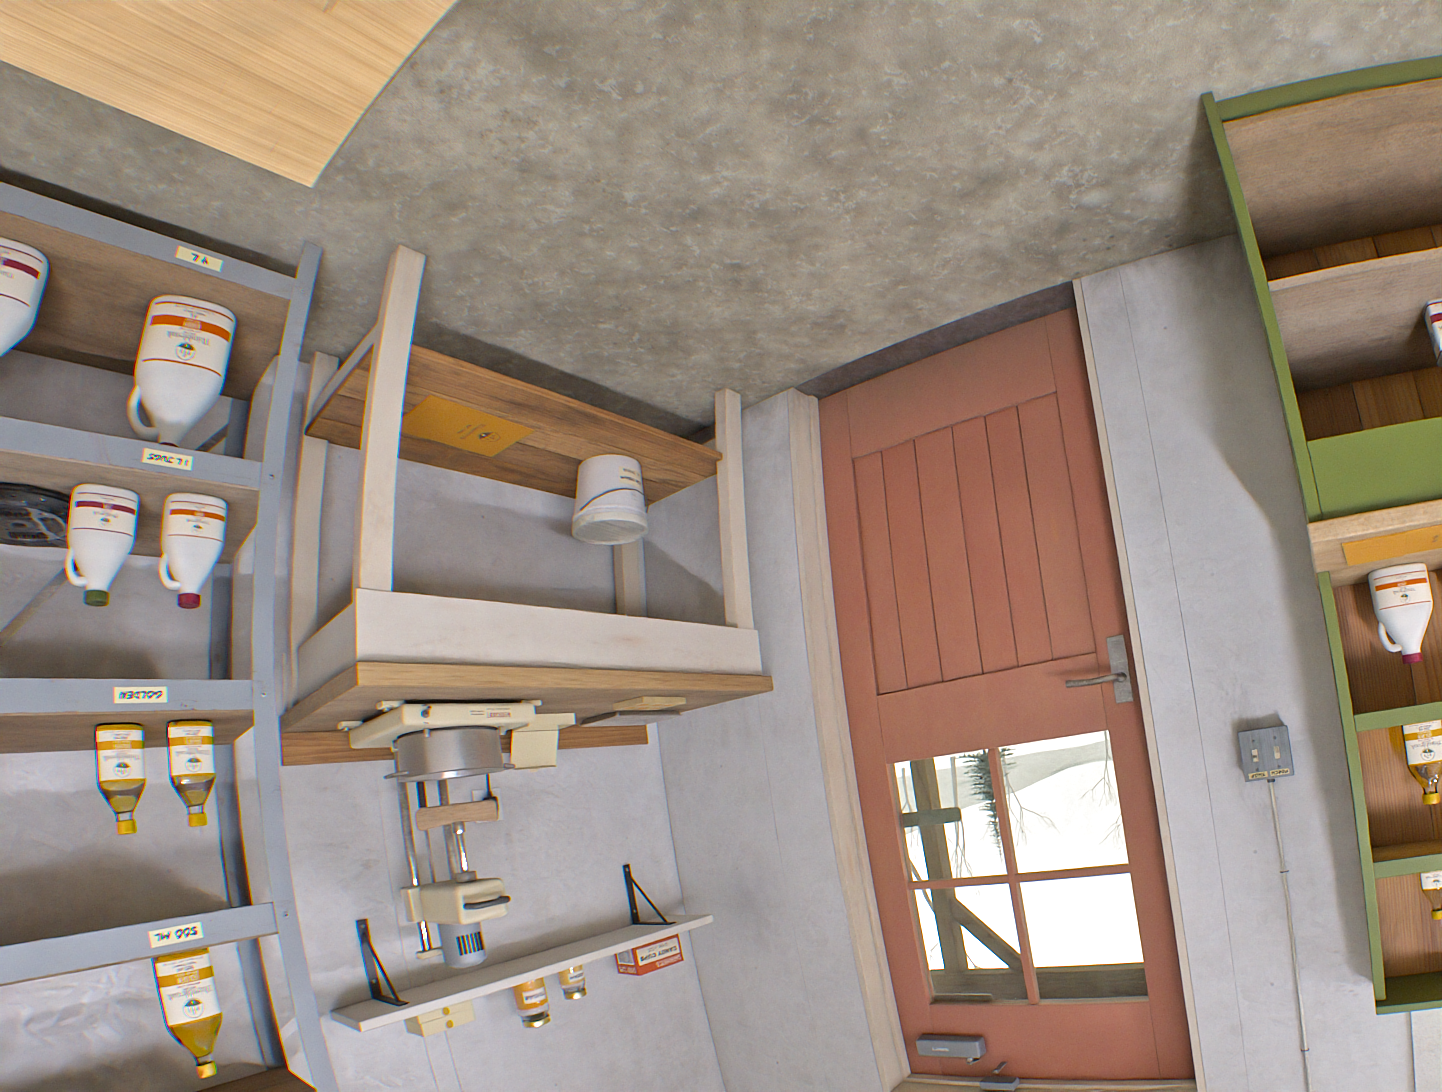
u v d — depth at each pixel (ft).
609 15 2.264
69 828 1.993
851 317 5.524
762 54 2.817
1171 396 5.344
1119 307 5.451
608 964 5.921
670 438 5.510
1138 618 5.452
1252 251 3.597
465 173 2.808
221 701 2.358
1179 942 5.394
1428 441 3.372
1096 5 2.919
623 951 5.770
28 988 1.607
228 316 2.376
